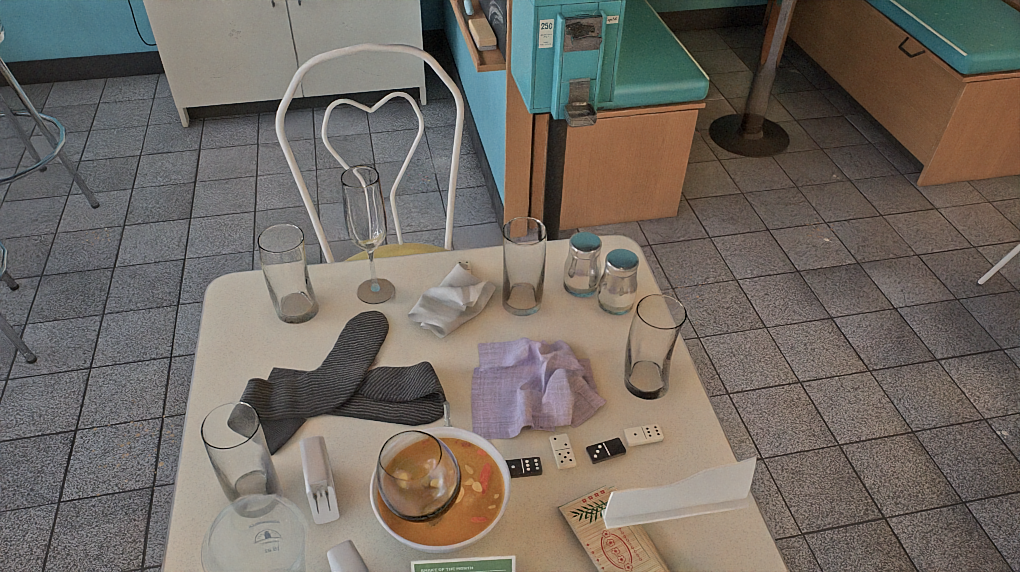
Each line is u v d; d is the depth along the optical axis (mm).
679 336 1144
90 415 1945
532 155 2299
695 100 2284
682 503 780
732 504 790
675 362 1107
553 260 1263
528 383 1058
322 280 1220
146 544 1698
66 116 2963
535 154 2285
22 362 2068
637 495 745
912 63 2697
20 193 2607
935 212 2611
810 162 2816
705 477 754
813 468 1865
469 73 2778
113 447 1877
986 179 2755
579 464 980
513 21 1800
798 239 2495
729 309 2257
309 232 2481
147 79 3179
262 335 1132
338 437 1004
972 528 1756
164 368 2060
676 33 3565
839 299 2295
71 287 2280
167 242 2435
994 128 2598
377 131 2921
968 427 1961
